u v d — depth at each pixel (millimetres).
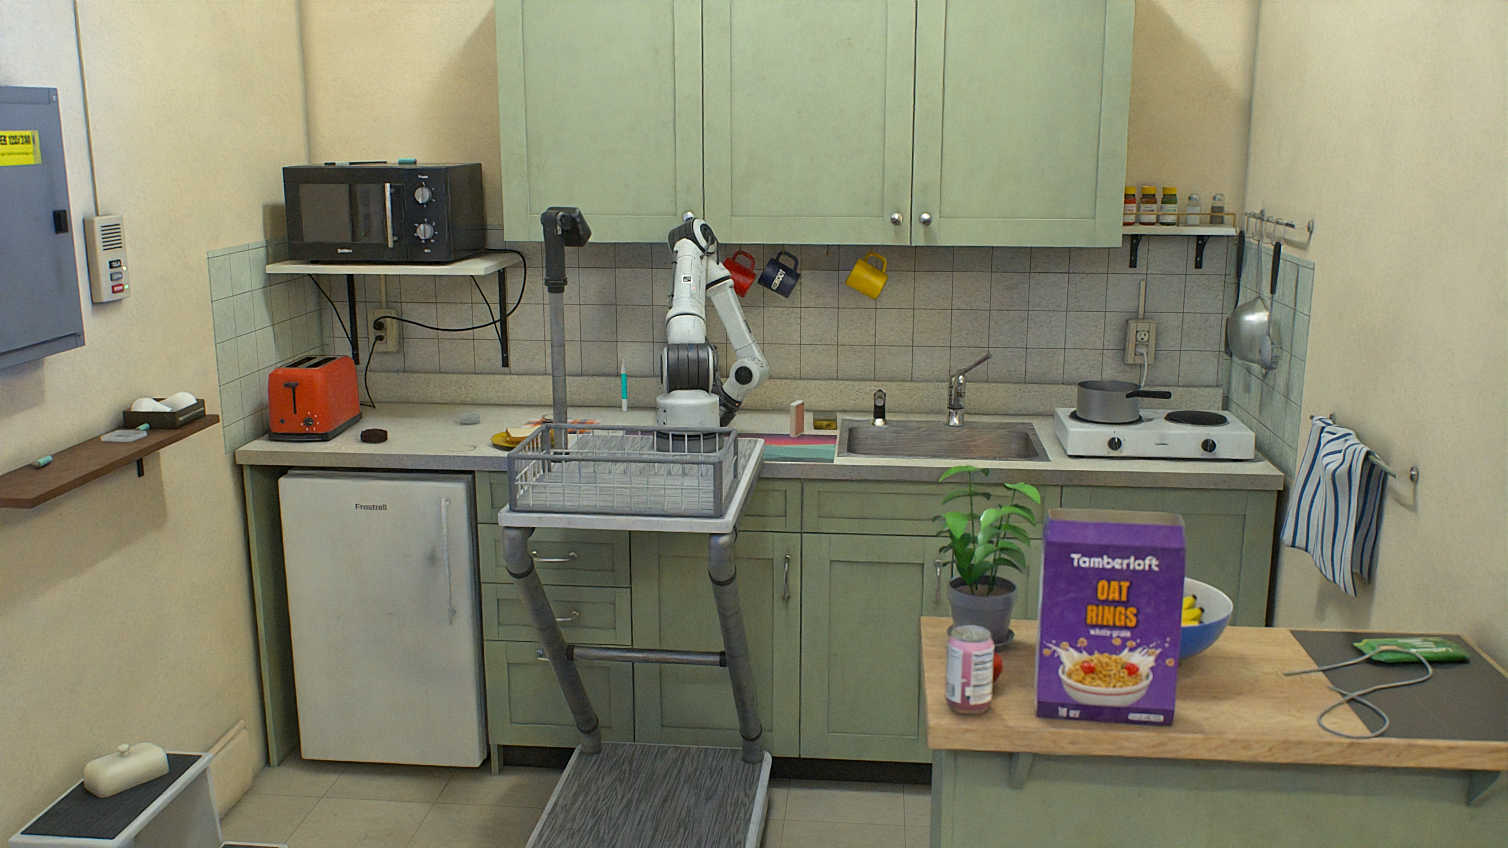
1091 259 3700
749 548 3352
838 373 3838
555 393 2987
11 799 2545
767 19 3336
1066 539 1804
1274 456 3299
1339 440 2691
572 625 3452
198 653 3257
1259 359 3168
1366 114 2716
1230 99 3573
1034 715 1876
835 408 3841
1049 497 3252
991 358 3788
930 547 3308
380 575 3434
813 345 3826
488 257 3715
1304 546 2844
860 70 3343
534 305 3875
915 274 3754
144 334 2985
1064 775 1954
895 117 3354
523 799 3453
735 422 3702
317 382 3436
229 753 3388
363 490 3385
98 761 2647
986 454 3627
